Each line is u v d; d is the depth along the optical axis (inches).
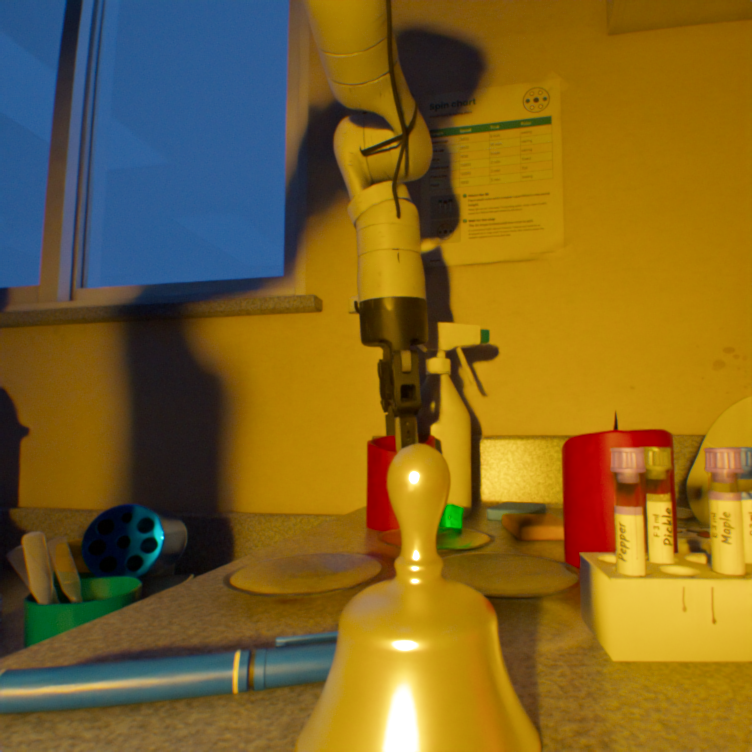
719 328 27.31
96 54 41.47
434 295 30.39
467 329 24.67
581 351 28.54
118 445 33.50
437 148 31.03
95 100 41.43
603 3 29.96
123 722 6.63
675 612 8.49
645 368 27.84
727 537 8.89
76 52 39.57
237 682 7.24
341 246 31.77
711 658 8.42
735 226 27.59
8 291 38.75
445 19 31.73
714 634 8.45
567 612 10.80
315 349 31.52
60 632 13.81
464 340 24.60
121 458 33.38
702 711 6.85
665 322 27.84
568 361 28.63
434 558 6.33
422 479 6.15
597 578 9.31
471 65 31.16
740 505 8.96
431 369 24.21
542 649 8.91
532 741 5.89
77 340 34.77
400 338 20.43
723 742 6.13
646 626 8.49
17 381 35.41
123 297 38.55
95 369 34.31
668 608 8.50
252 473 31.60
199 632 9.77
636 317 28.15
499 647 6.12
